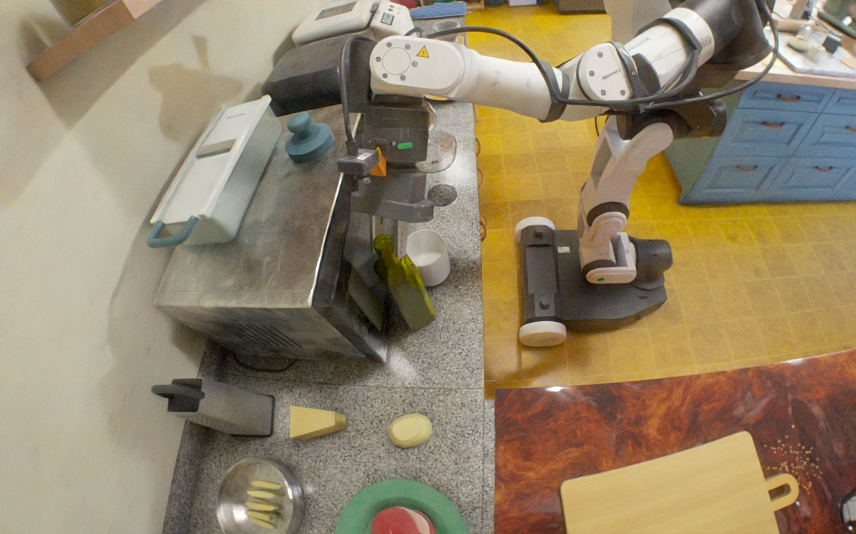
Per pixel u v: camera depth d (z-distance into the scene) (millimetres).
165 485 530
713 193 1555
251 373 713
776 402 464
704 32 353
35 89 345
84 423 404
